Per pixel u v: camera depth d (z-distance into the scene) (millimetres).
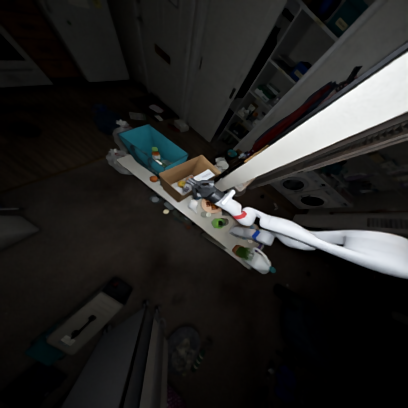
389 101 201
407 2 588
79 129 1591
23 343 918
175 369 1071
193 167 773
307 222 2098
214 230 842
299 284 1951
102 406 579
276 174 1799
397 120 852
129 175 1611
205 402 1143
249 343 1431
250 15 909
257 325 1528
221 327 1389
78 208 1308
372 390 1765
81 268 1161
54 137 1459
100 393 632
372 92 205
